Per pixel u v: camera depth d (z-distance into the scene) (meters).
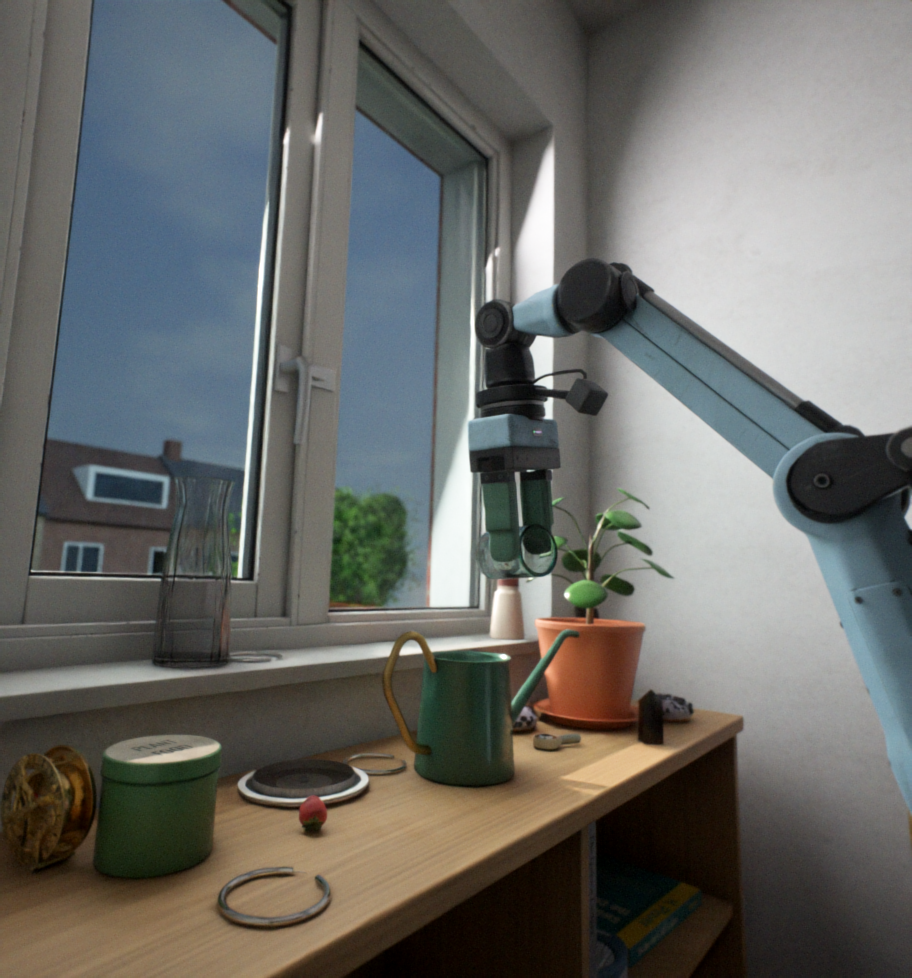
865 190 1.157
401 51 1.169
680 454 1.303
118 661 0.710
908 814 0.974
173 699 0.620
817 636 1.113
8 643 0.631
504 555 0.599
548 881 0.691
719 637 1.212
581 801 0.633
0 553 0.644
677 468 1.303
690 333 0.552
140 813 0.450
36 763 0.471
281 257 0.945
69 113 0.725
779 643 1.148
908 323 1.090
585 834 0.682
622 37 1.516
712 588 1.231
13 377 0.663
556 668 0.976
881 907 1.017
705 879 1.076
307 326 0.958
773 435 0.465
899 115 1.141
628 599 1.332
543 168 1.404
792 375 1.191
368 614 1.024
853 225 1.161
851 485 0.380
